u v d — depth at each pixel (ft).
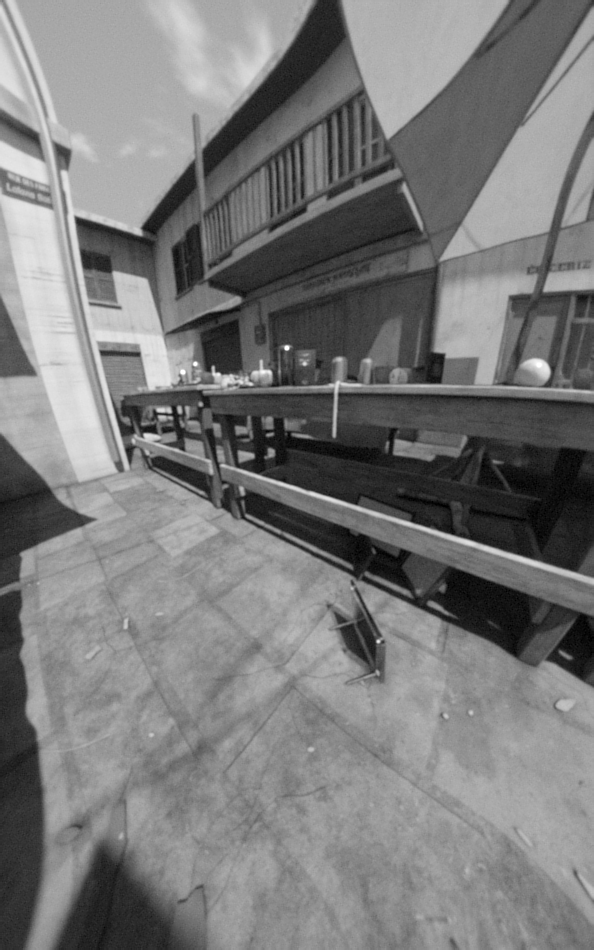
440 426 1.743
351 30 2.295
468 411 1.592
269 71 7.494
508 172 3.375
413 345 9.622
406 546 2.243
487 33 2.285
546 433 1.335
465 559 1.905
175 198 14.891
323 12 6.240
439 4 2.168
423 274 8.481
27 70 3.510
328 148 8.511
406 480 3.573
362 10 2.195
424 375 9.401
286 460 5.180
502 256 6.711
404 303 9.298
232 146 11.166
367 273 9.585
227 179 12.346
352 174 6.343
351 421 2.225
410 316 9.324
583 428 1.202
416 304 9.033
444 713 1.564
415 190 4.069
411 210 6.578
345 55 6.847
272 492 3.363
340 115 7.787
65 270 4.948
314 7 6.165
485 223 4.309
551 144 2.842
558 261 5.834
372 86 2.696
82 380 6.009
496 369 7.961
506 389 1.374
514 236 4.217
